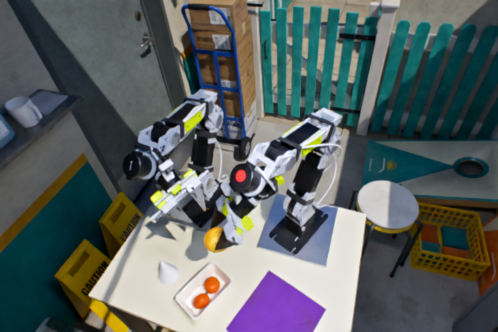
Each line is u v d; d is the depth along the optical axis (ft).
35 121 3.991
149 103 7.951
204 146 3.617
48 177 5.073
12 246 4.718
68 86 5.674
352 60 12.282
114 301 3.433
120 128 7.139
